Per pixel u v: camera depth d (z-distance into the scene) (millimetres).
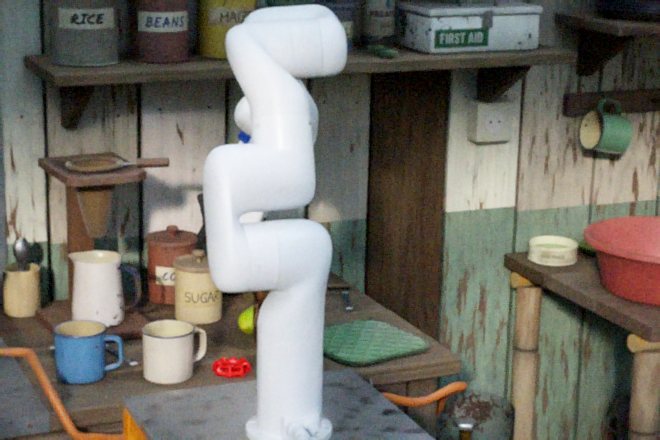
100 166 2561
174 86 2764
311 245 1977
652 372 2744
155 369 2339
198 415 2136
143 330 2347
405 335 2572
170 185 2810
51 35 2644
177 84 2766
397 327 2653
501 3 2868
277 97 1977
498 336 3217
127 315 2625
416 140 3011
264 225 1979
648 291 2799
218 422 2112
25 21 2618
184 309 2638
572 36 3104
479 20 2780
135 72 2476
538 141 3134
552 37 3084
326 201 2958
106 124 2727
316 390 2040
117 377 2371
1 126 2642
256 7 2793
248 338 2574
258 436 2040
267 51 2025
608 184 3239
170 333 2405
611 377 3377
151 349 2333
